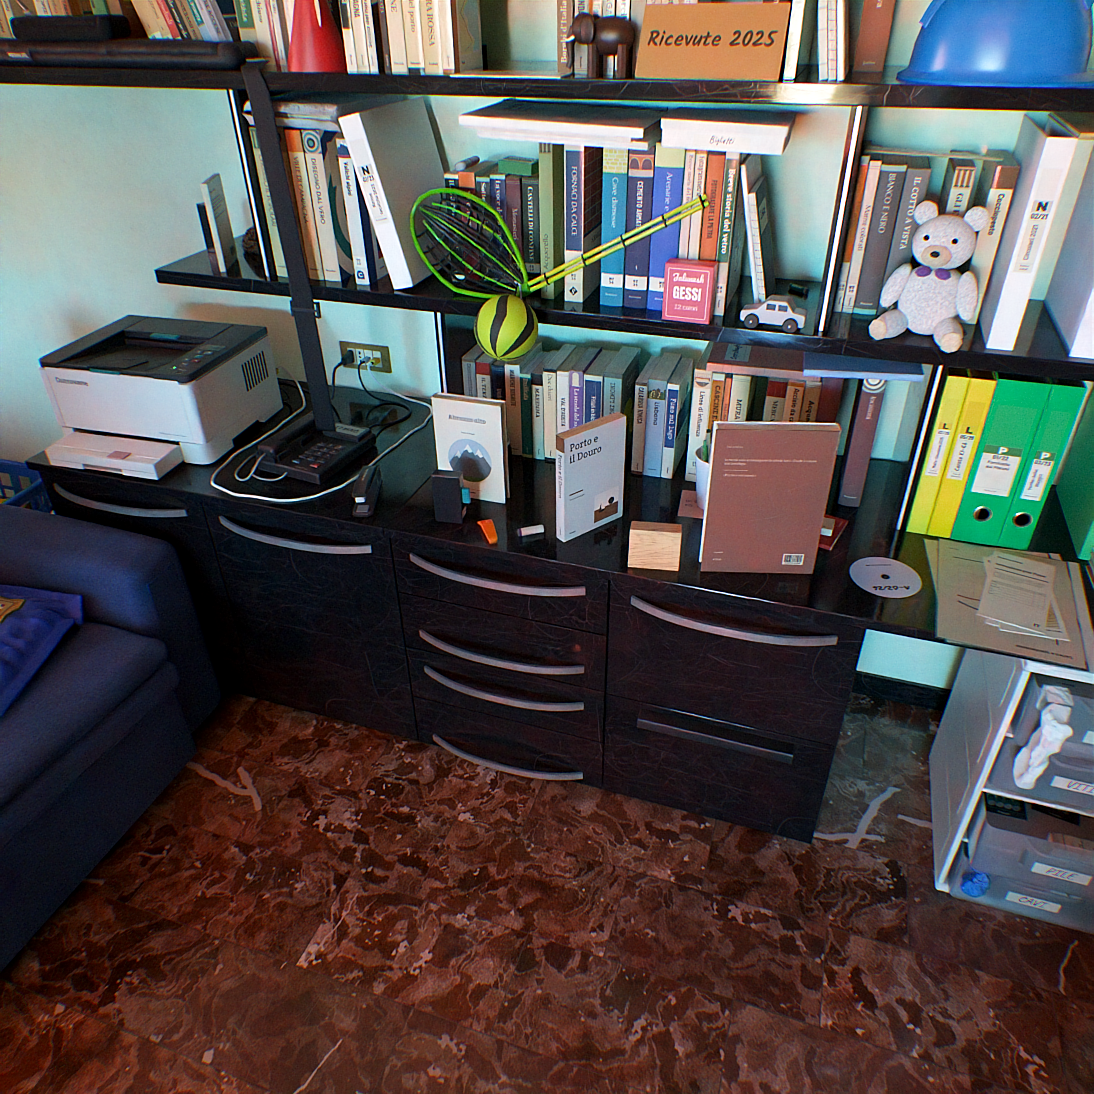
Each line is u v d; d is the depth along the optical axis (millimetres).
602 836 1823
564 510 1530
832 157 1553
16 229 2281
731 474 1374
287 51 1603
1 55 1662
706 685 1586
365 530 1634
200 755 2029
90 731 1624
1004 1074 1419
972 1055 1445
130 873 1762
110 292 2292
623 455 1565
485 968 1583
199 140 1959
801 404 1616
